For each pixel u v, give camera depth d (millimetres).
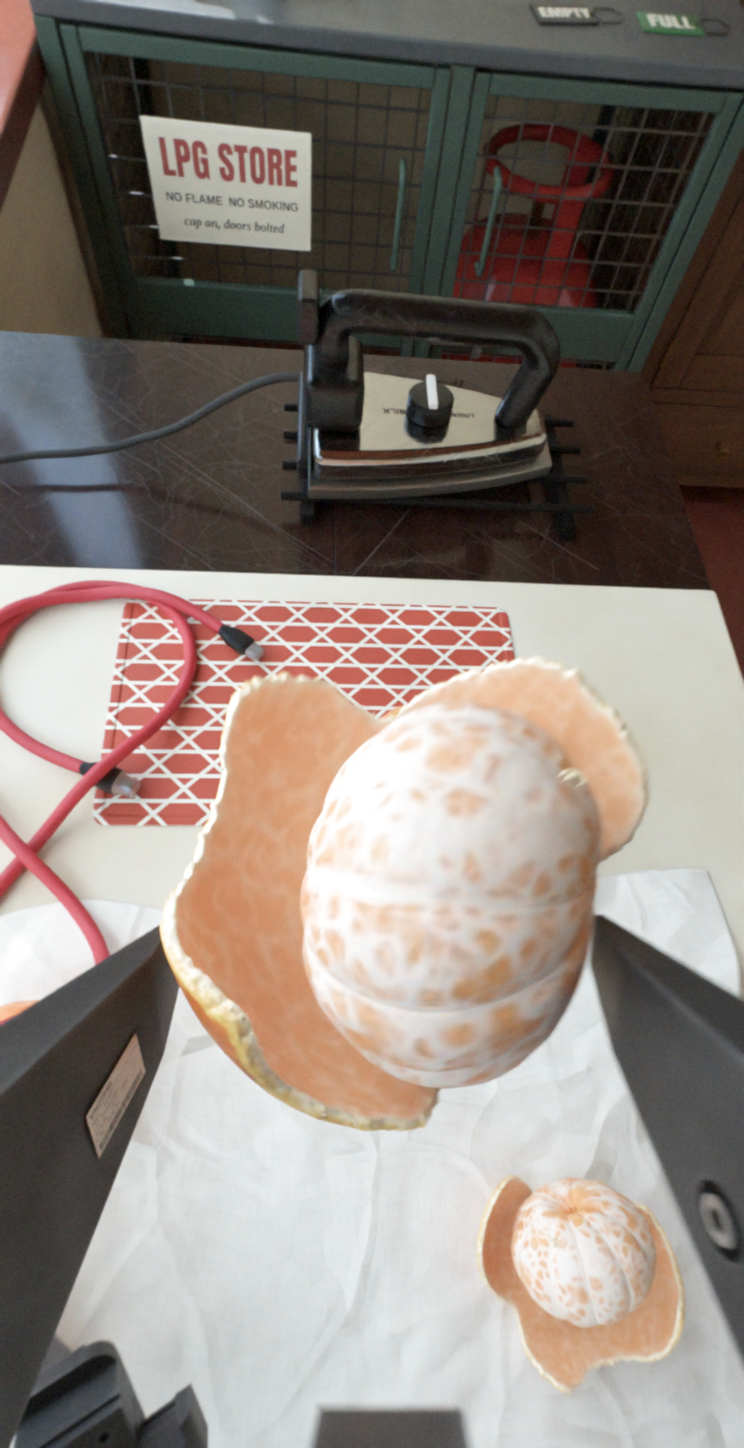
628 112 1300
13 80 818
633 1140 355
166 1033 115
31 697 441
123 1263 316
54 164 966
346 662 470
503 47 877
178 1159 335
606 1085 364
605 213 1517
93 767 398
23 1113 79
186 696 449
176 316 1149
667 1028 95
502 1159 346
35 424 566
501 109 1402
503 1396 306
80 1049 89
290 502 550
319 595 496
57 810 394
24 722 433
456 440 516
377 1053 96
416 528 548
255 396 602
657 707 476
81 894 389
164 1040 114
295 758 139
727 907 416
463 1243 330
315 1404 300
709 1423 309
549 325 469
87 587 475
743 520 1722
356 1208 332
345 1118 105
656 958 104
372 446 506
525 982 91
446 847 88
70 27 856
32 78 858
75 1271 91
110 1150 98
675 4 971
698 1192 90
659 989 96
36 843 391
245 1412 298
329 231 1580
